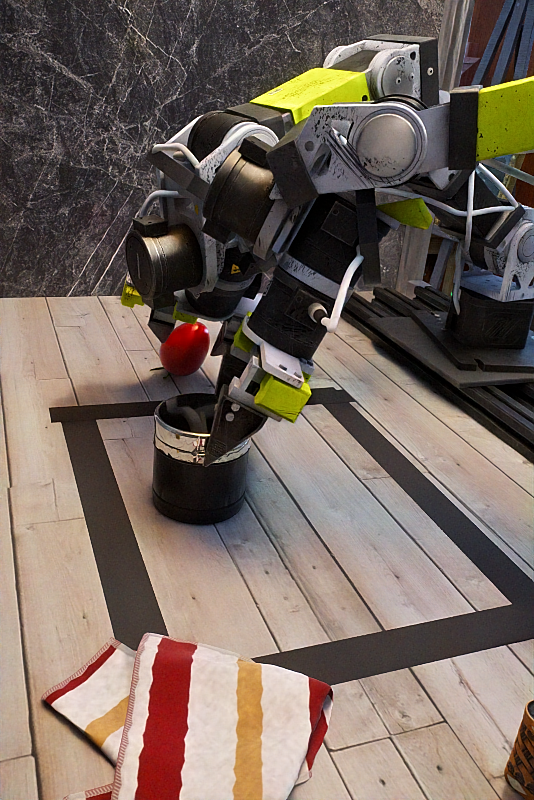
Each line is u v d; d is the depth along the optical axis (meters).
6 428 0.661
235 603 0.479
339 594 0.496
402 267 1.172
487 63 2.641
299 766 0.361
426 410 0.782
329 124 0.453
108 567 0.499
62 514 0.550
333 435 0.709
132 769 0.354
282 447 0.677
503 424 0.736
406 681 0.431
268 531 0.555
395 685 0.427
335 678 0.428
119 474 0.608
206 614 0.467
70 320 0.930
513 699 0.426
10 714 0.384
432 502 0.614
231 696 0.396
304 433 0.707
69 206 0.964
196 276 0.604
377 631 0.467
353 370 0.866
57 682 0.406
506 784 0.374
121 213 0.991
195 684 0.402
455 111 0.435
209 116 0.598
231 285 0.647
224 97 0.974
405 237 1.157
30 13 0.857
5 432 0.654
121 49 0.906
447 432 0.739
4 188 0.927
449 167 0.450
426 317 0.931
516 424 0.710
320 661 0.439
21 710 0.387
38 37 0.870
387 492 0.622
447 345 0.841
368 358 0.907
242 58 0.961
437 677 0.436
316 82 0.615
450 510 0.606
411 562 0.536
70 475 0.600
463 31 1.020
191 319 0.702
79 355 0.830
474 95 0.429
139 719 0.383
